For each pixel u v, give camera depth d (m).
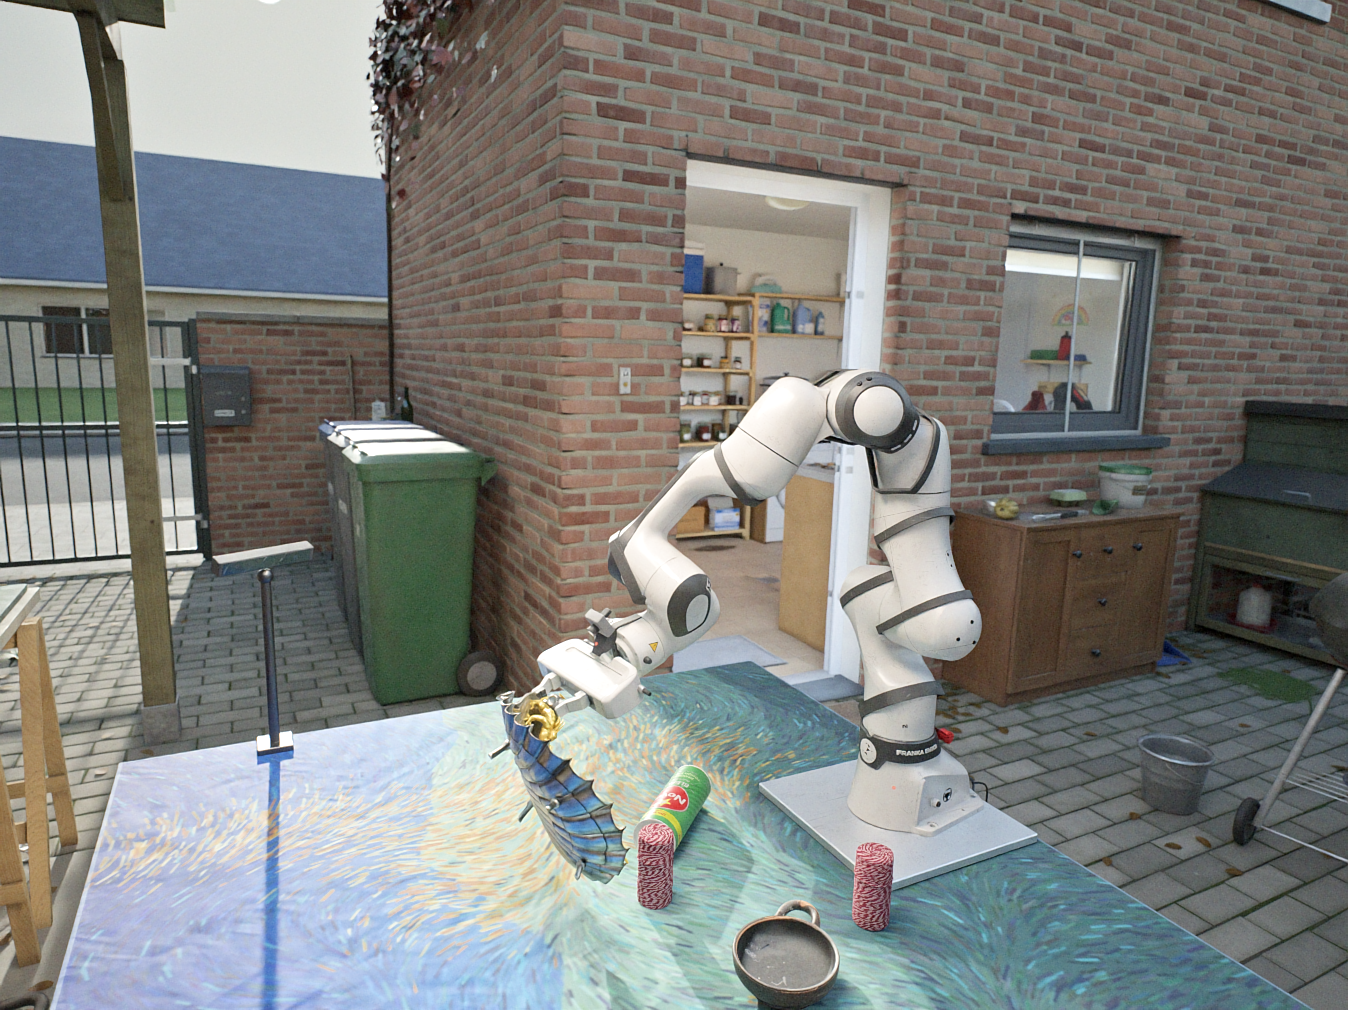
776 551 6.417
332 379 5.871
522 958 1.033
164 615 3.058
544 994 0.976
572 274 2.830
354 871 1.195
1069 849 2.586
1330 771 3.134
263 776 1.450
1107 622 3.820
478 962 1.025
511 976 1.003
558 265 2.839
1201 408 4.524
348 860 1.220
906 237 3.442
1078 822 2.742
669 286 3.002
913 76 3.322
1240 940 2.194
